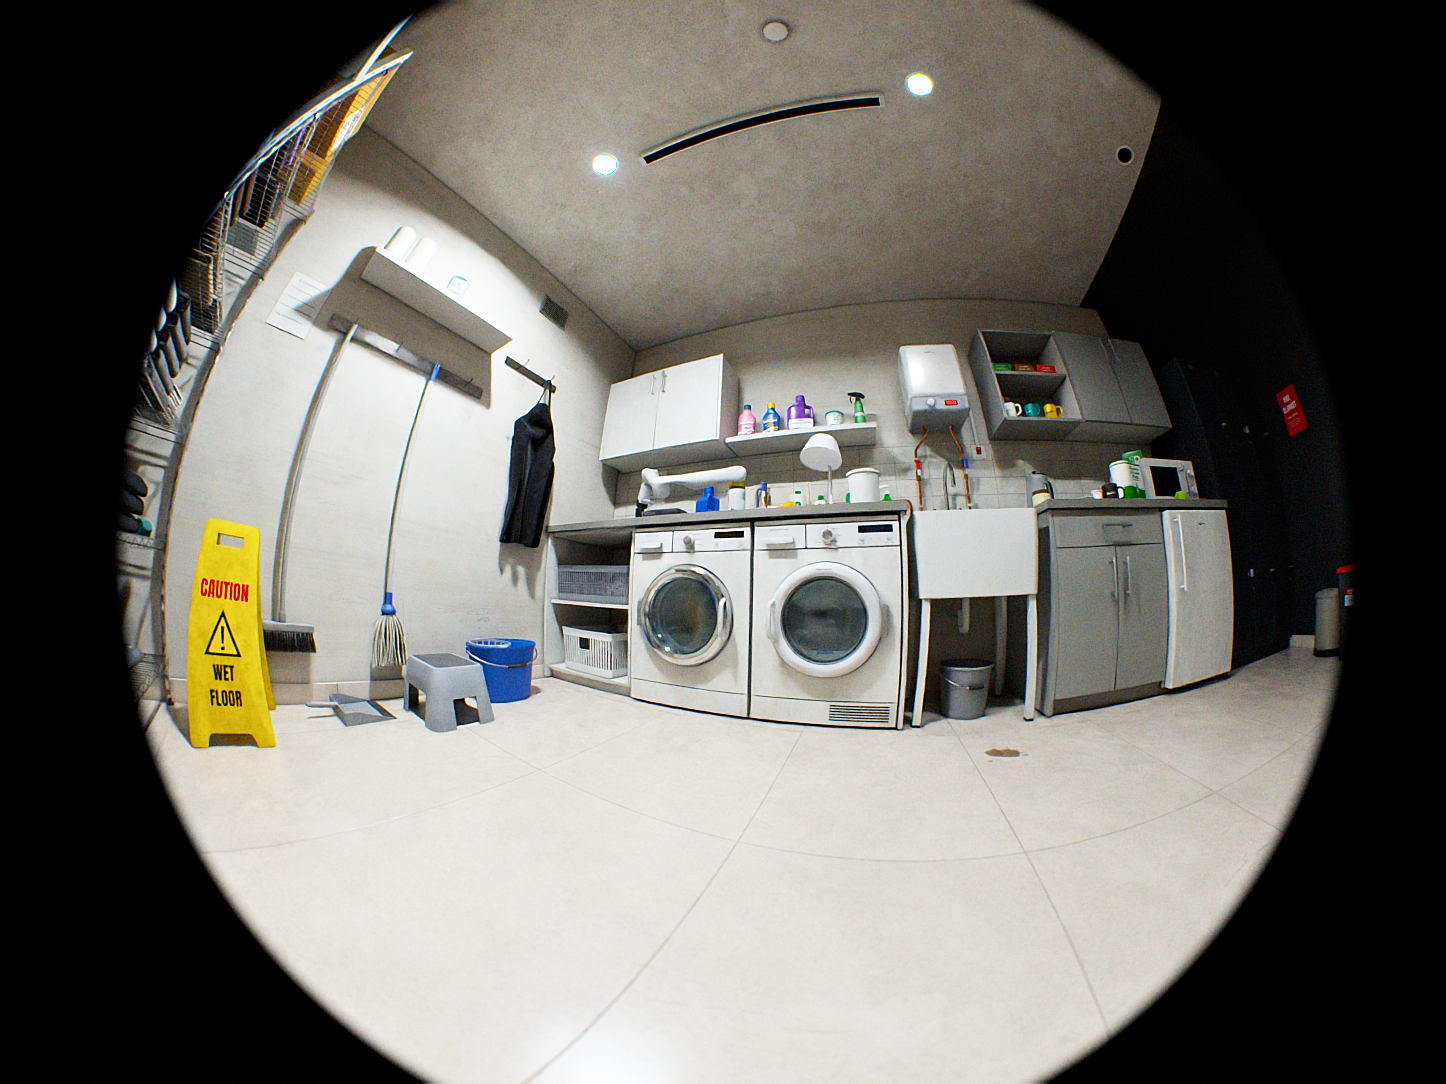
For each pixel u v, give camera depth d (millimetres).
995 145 698
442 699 891
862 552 1344
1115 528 971
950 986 164
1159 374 1029
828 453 1540
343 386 779
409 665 958
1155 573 857
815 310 2242
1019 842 415
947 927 275
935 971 199
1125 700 869
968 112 583
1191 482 871
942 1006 137
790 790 812
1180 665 707
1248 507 587
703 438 2039
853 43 407
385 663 927
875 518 1341
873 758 972
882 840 550
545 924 289
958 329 1854
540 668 1818
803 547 1426
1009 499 1647
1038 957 145
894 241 1528
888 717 1211
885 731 1196
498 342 1404
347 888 156
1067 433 1446
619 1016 158
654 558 1668
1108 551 977
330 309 617
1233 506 657
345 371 771
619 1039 123
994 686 1435
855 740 1138
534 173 1015
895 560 1294
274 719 409
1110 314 1380
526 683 1420
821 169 1131
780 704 1367
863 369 2060
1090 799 439
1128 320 1309
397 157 523
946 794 682
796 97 735
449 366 1264
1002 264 1445
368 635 929
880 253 1644
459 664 1029
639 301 2171
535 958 218
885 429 1966
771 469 2179
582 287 1961
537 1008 136
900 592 1270
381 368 930
